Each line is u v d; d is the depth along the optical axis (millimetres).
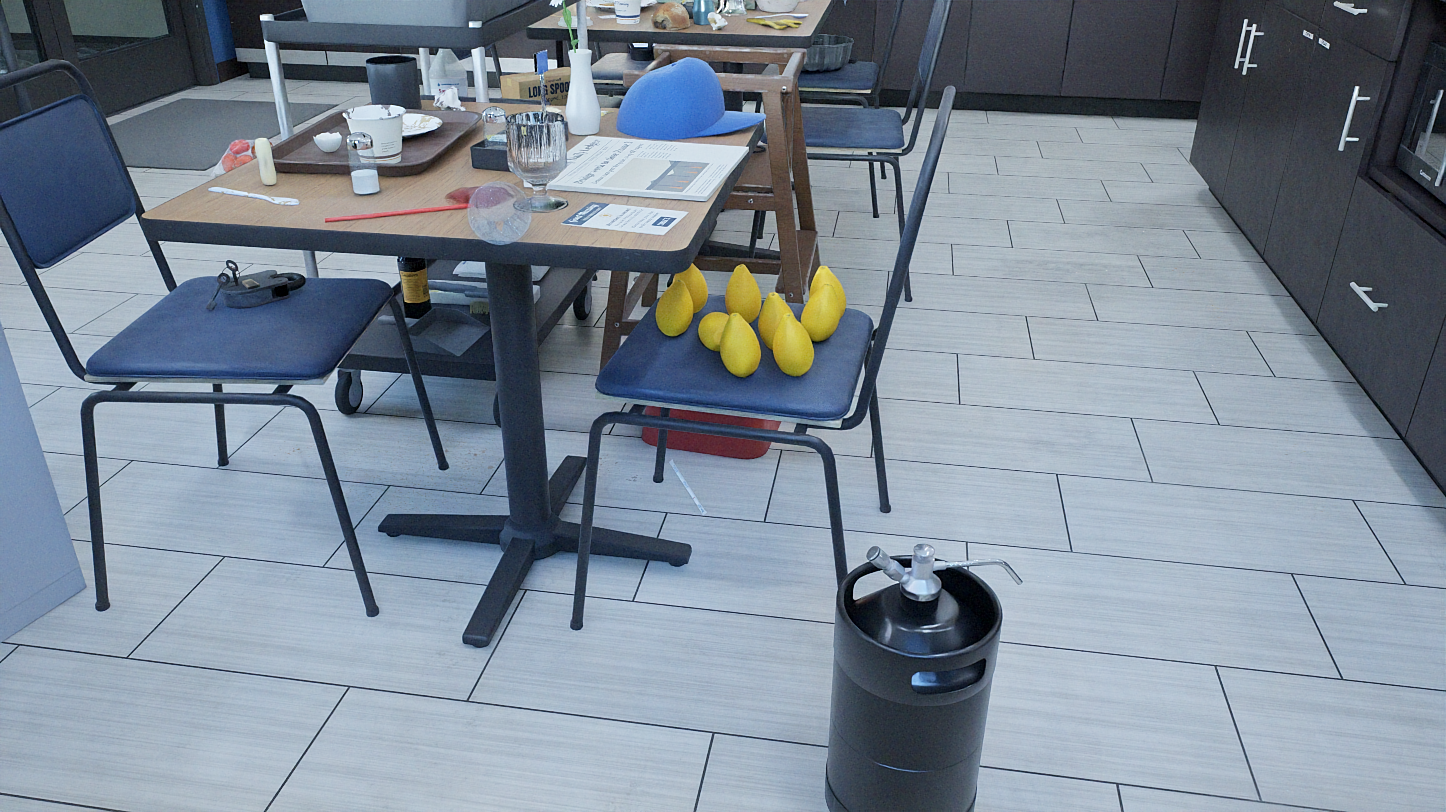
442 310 2654
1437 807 1548
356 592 1972
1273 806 1549
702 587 1989
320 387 2691
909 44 5199
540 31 2893
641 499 2249
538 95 3313
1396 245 2383
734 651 1835
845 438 2478
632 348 1812
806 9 3207
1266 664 1812
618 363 1763
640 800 1553
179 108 5306
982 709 1401
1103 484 2308
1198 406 2623
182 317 1913
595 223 1462
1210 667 1805
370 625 1890
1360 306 2541
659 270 1381
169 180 4254
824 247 3607
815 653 1831
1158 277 3378
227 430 2498
